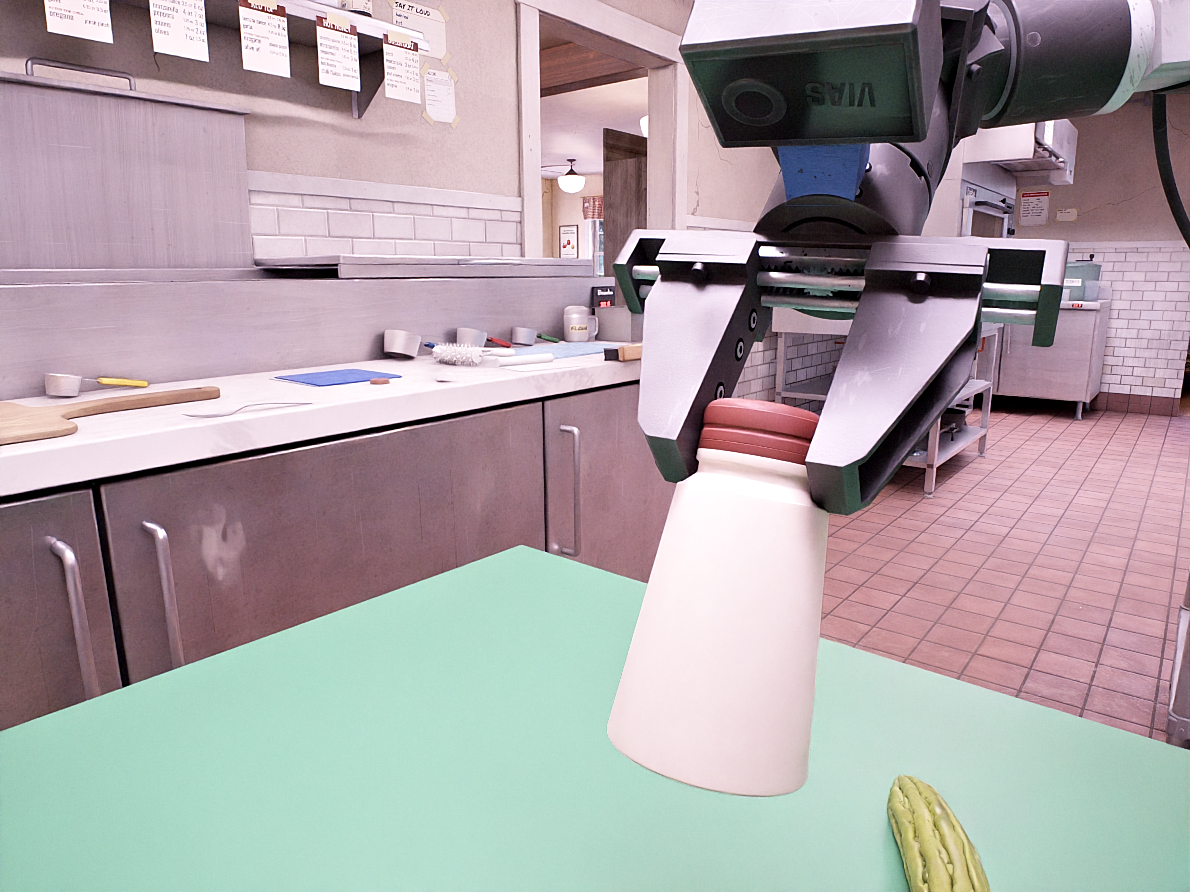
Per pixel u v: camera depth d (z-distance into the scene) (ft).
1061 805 1.479
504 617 2.339
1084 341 18.857
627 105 22.544
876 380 0.725
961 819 1.447
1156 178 19.288
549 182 39.787
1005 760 1.623
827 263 0.858
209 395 4.117
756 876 1.316
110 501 3.244
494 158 8.571
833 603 8.674
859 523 11.461
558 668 2.033
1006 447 16.428
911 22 0.627
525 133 8.799
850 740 1.705
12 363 4.178
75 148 5.283
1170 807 1.463
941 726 1.752
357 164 7.247
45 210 5.207
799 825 1.439
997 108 1.089
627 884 1.301
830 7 0.667
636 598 2.473
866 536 10.889
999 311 0.791
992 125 1.109
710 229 12.309
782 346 13.925
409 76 6.482
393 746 1.693
